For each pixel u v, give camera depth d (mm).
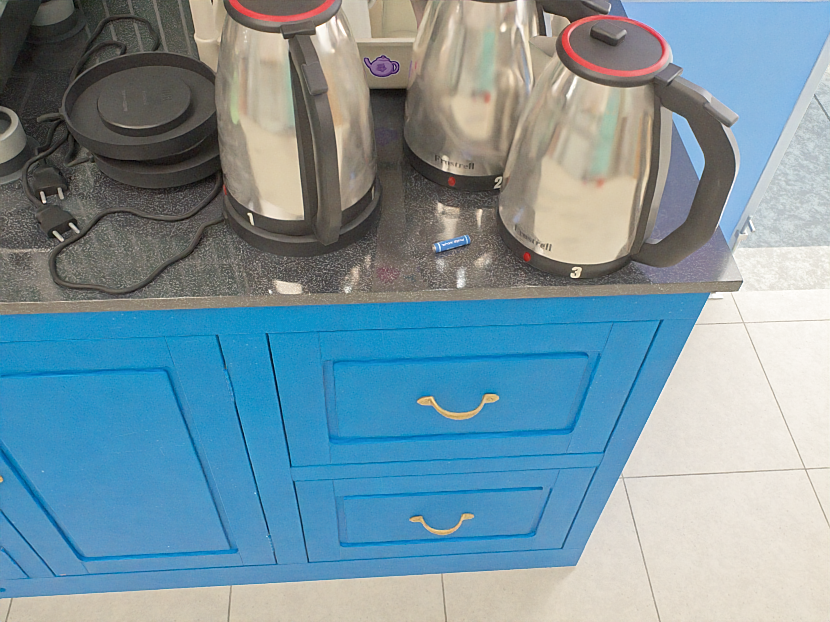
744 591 1527
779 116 1604
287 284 845
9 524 1238
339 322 907
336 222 760
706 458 1708
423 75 869
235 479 1179
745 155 1678
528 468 1217
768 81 1535
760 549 1582
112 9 1171
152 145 873
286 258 868
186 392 995
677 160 999
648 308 927
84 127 912
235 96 751
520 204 830
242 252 872
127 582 1451
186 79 977
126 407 1014
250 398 1014
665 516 1619
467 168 917
